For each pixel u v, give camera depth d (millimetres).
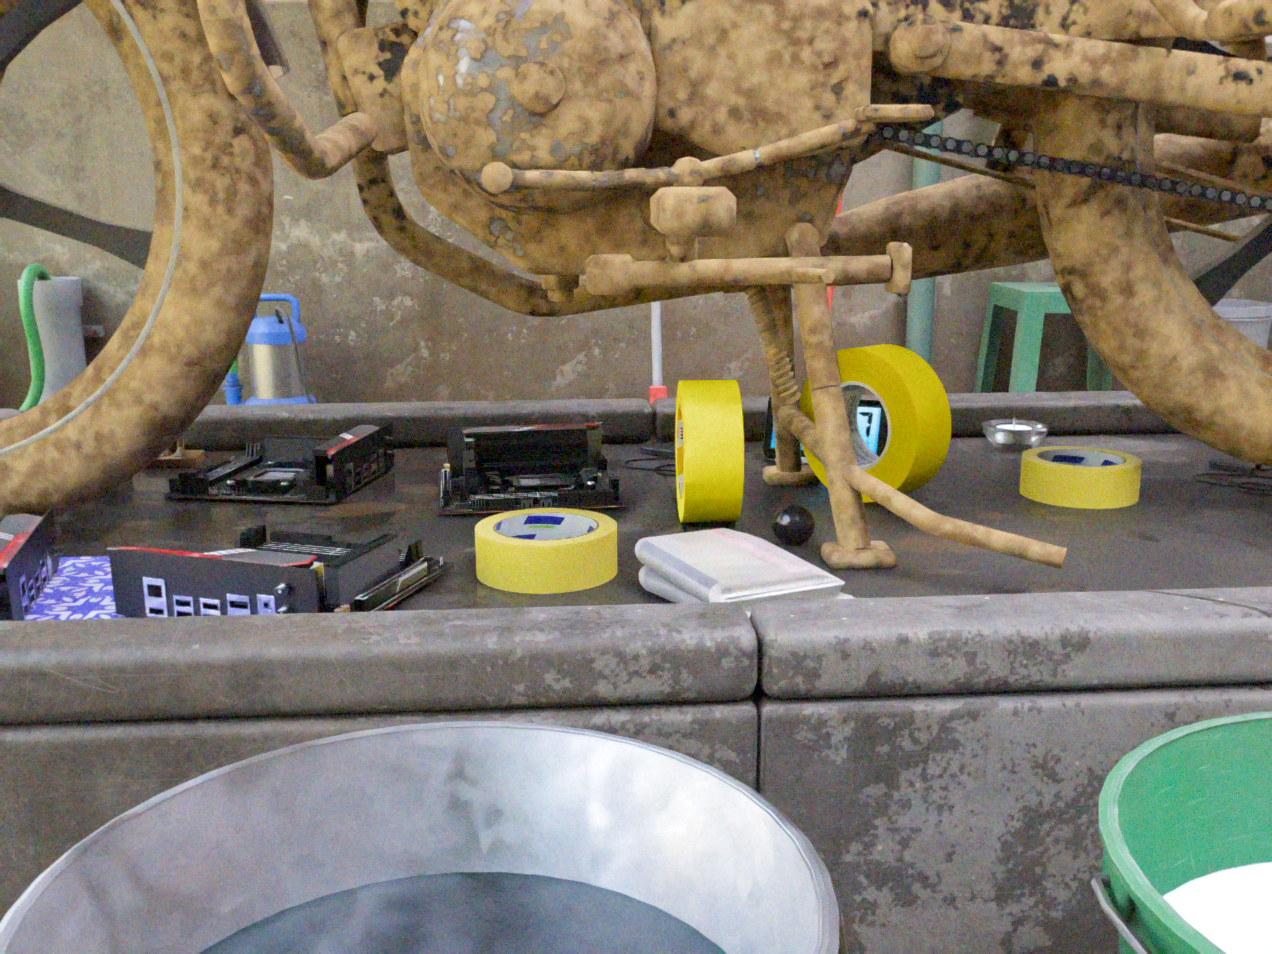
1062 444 1386
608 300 1133
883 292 2801
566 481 1166
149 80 938
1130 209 998
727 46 881
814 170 961
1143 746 548
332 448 1141
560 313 1128
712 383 1034
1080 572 918
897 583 894
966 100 1091
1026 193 1143
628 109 866
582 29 844
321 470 1155
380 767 569
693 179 880
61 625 683
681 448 1094
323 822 560
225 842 531
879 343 2827
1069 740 699
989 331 2758
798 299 954
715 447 996
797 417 1093
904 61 884
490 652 664
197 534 1032
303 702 662
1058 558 845
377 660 660
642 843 555
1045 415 1425
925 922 720
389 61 943
